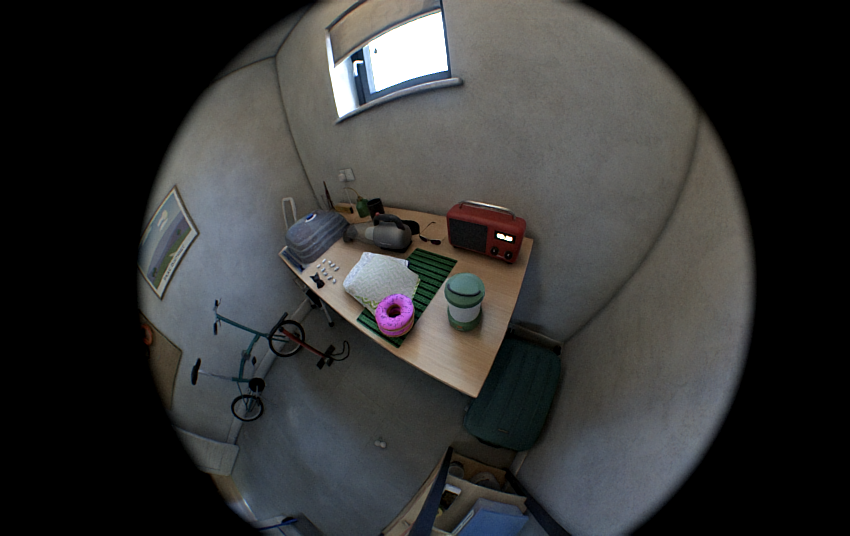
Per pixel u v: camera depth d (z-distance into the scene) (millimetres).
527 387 845
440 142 557
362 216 899
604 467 176
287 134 721
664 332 233
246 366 888
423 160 652
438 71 395
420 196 817
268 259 1058
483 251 589
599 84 137
